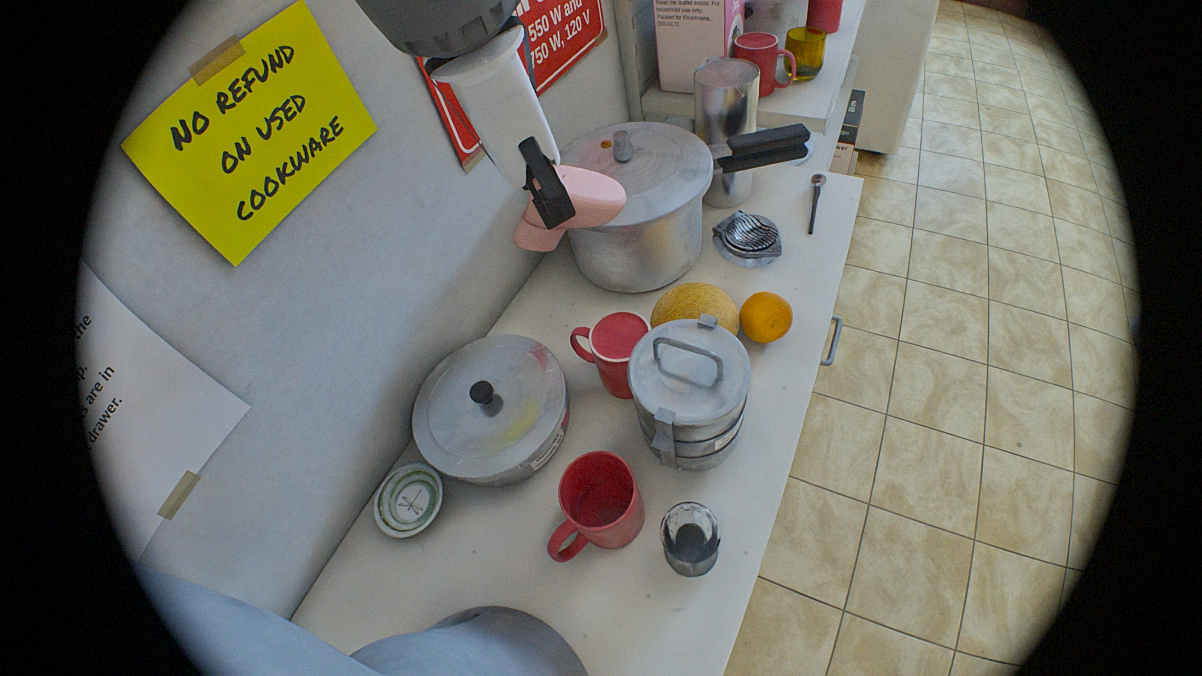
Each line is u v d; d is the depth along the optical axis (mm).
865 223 1900
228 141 340
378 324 546
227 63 318
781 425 572
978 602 1056
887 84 1819
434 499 577
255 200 376
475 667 319
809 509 1288
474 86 291
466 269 659
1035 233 1722
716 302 619
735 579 479
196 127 314
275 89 361
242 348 404
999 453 1268
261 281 405
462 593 513
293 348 453
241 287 389
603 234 643
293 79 372
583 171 462
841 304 1682
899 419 1393
